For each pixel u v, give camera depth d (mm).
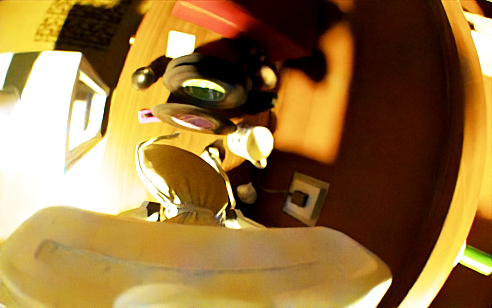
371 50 329
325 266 80
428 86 221
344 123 396
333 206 394
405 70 263
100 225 74
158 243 76
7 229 517
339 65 410
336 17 409
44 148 280
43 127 268
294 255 85
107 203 367
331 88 431
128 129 362
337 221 379
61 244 50
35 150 264
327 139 432
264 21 305
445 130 131
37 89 232
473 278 84
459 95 51
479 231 107
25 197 639
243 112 511
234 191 562
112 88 879
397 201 274
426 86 225
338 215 380
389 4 256
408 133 267
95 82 497
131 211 111
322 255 86
